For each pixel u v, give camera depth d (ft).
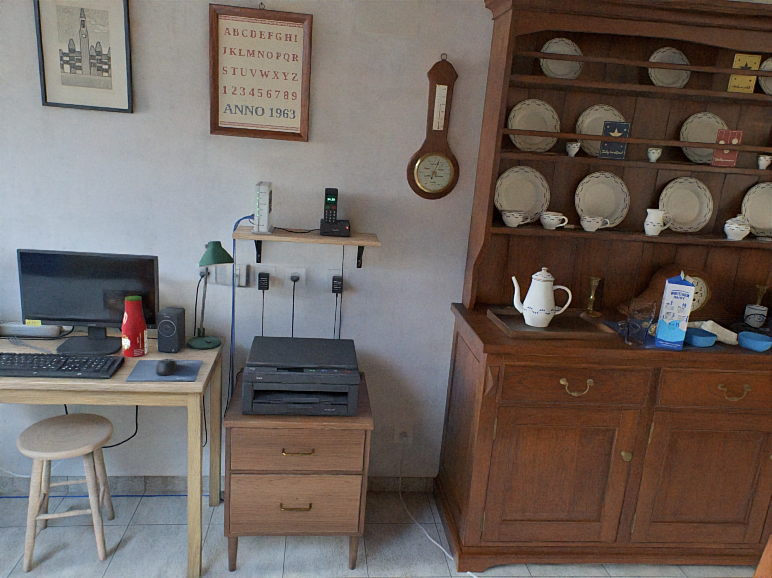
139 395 6.260
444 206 7.781
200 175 7.367
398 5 7.101
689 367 6.886
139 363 6.633
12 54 6.828
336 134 7.407
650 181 7.874
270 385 6.498
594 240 8.006
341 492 6.766
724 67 7.049
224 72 7.055
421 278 8.003
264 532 6.810
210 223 7.528
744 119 7.790
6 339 7.074
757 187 8.003
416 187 7.607
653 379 6.891
